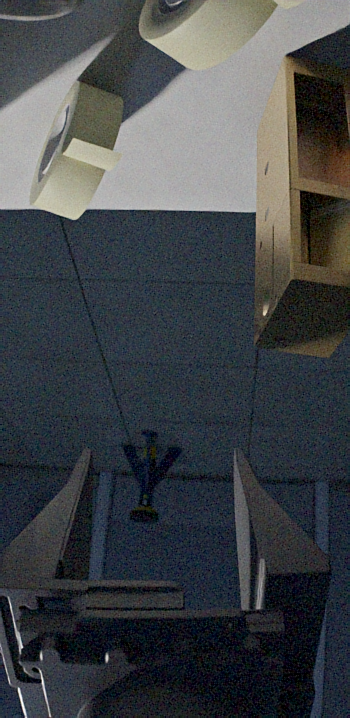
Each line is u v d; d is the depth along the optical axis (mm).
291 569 221
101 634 205
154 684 204
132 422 2659
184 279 1798
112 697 204
